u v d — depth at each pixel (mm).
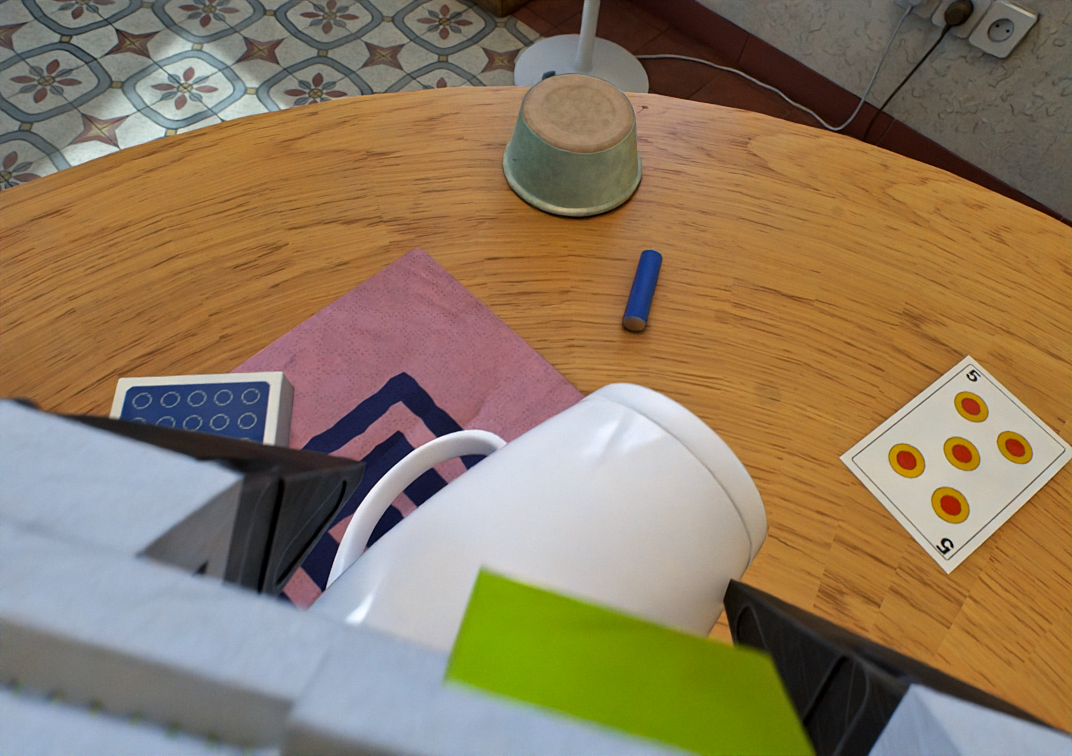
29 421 72
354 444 247
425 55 1455
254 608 54
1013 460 267
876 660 101
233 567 82
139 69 1357
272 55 1413
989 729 75
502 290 287
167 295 271
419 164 317
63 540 55
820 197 330
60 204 288
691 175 329
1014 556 249
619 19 1575
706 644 54
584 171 289
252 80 1372
